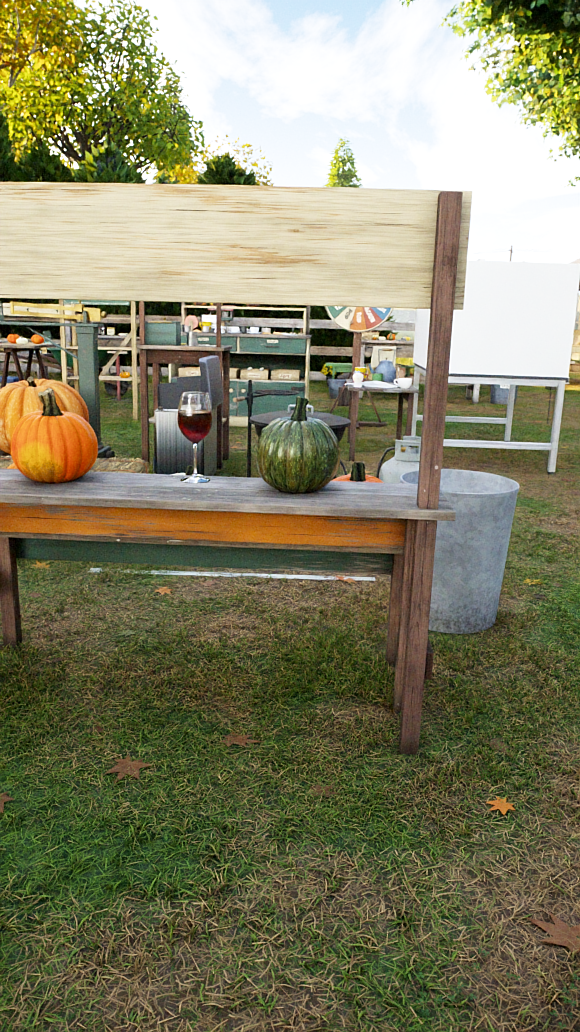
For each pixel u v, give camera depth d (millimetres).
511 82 12303
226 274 1567
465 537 2381
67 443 1713
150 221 1548
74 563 3086
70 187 1539
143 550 2239
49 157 13048
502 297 5002
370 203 1516
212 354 4958
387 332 13270
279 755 1741
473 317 5047
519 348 5079
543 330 5038
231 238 1548
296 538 1911
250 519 1905
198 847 1435
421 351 5995
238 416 7240
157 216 1545
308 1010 1097
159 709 1954
